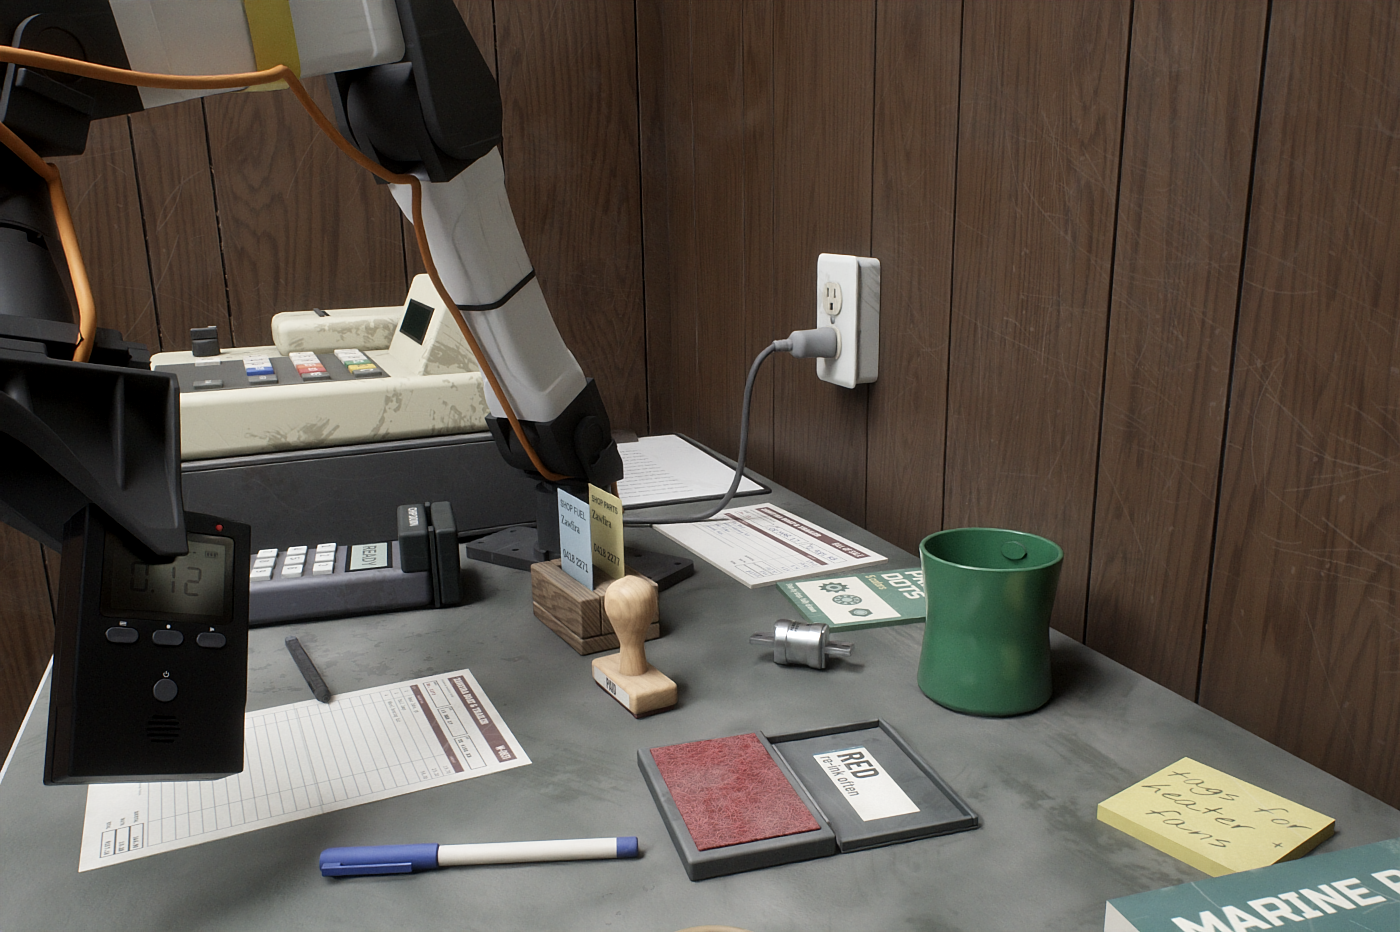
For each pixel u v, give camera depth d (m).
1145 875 0.488
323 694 0.668
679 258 1.419
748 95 1.174
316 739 0.625
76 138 0.497
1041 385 0.779
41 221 0.497
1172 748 0.599
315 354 1.094
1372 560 0.555
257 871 0.503
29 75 0.473
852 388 1.033
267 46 0.590
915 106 0.886
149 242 1.223
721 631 0.772
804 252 1.093
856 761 0.587
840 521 1.029
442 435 0.968
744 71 1.176
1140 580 0.709
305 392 0.905
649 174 1.419
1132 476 0.705
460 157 0.697
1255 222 0.597
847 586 0.844
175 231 1.230
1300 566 0.595
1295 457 0.590
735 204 1.236
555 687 0.688
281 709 0.663
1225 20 0.601
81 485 0.451
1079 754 0.595
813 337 0.978
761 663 0.718
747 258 1.222
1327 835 0.513
